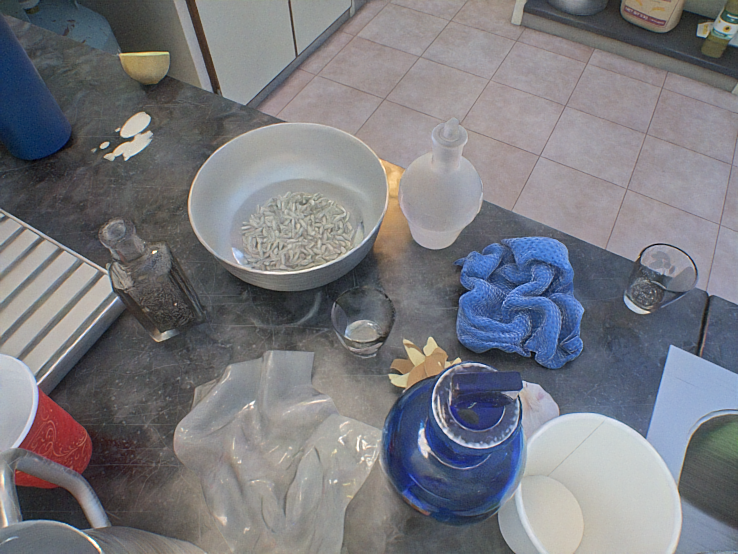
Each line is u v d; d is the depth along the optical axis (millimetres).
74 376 420
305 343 436
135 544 249
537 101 1879
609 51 2046
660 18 1894
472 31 2127
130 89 624
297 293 463
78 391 413
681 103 1879
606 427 288
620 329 442
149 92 620
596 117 1832
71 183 539
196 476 377
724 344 433
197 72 1517
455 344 435
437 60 2015
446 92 1907
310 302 458
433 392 202
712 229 1553
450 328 444
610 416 400
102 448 388
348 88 1921
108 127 586
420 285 467
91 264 455
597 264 479
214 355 430
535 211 1592
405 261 482
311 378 419
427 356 408
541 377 419
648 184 1655
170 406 406
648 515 280
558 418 285
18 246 466
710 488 506
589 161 1711
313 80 1948
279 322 447
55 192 532
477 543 352
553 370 422
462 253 487
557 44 2078
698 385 412
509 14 2200
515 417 196
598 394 410
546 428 282
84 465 374
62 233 502
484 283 433
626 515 301
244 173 493
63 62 657
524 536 282
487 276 452
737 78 1851
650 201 1615
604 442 301
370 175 474
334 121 1820
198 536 355
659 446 386
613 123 1815
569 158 1718
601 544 315
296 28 1837
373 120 1822
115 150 564
